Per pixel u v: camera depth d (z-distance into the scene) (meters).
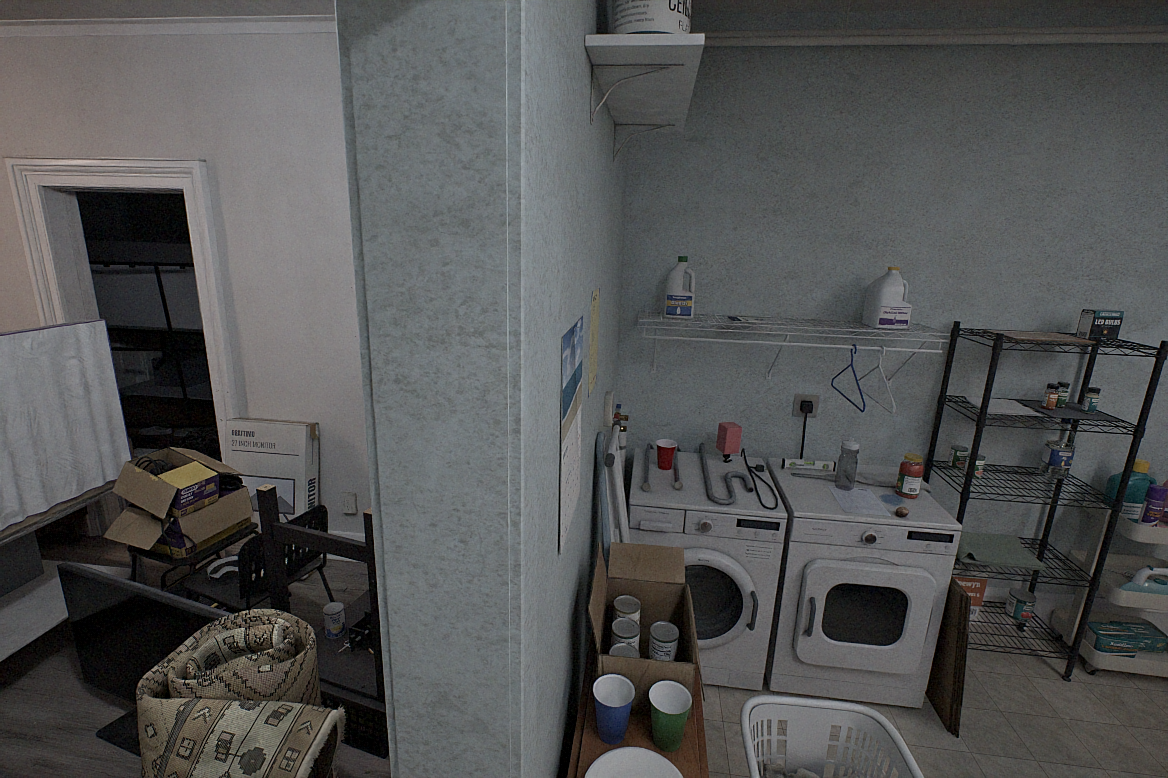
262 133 2.719
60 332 2.234
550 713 1.137
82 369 2.326
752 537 2.176
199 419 5.501
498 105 0.561
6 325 3.167
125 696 2.147
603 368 1.933
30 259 2.994
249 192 2.800
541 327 0.807
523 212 0.591
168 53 2.681
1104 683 2.487
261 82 2.660
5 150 2.907
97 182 2.866
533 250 0.641
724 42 2.266
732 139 2.468
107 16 2.602
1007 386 2.580
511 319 0.619
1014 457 2.654
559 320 0.960
